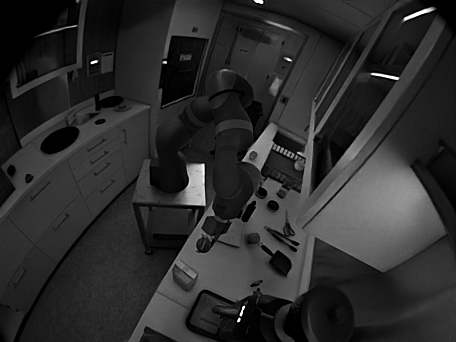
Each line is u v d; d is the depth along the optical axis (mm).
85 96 1093
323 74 1454
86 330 945
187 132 864
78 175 1043
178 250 1714
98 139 1089
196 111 689
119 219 1654
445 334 162
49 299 900
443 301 207
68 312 945
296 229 1114
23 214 603
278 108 1890
